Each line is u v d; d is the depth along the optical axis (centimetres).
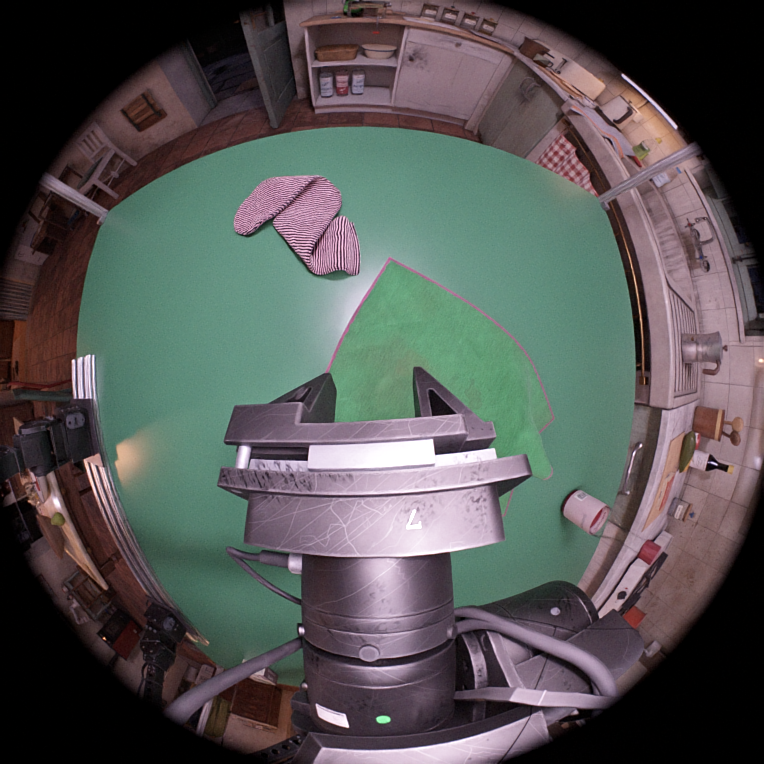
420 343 29.5
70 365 84.9
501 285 30.2
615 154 24.7
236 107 83.9
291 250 27.4
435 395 11.6
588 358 32.6
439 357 29.9
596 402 33.4
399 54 41.7
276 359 28.2
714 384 26.6
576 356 32.2
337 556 5.5
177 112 50.8
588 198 31.2
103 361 24.5
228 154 24.3
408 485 6.4
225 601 29.5
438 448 8.1
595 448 34.2
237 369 27.8
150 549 27.2
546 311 31.2
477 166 28.7
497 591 34.6
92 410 22.4
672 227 29.4
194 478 27.9
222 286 26.7
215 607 29.4
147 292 25.1
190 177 23.8
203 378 27.3
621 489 44.9
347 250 26.0
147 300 25.2
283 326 28.0
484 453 7.5
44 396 29.9
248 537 5.8
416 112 97.1
